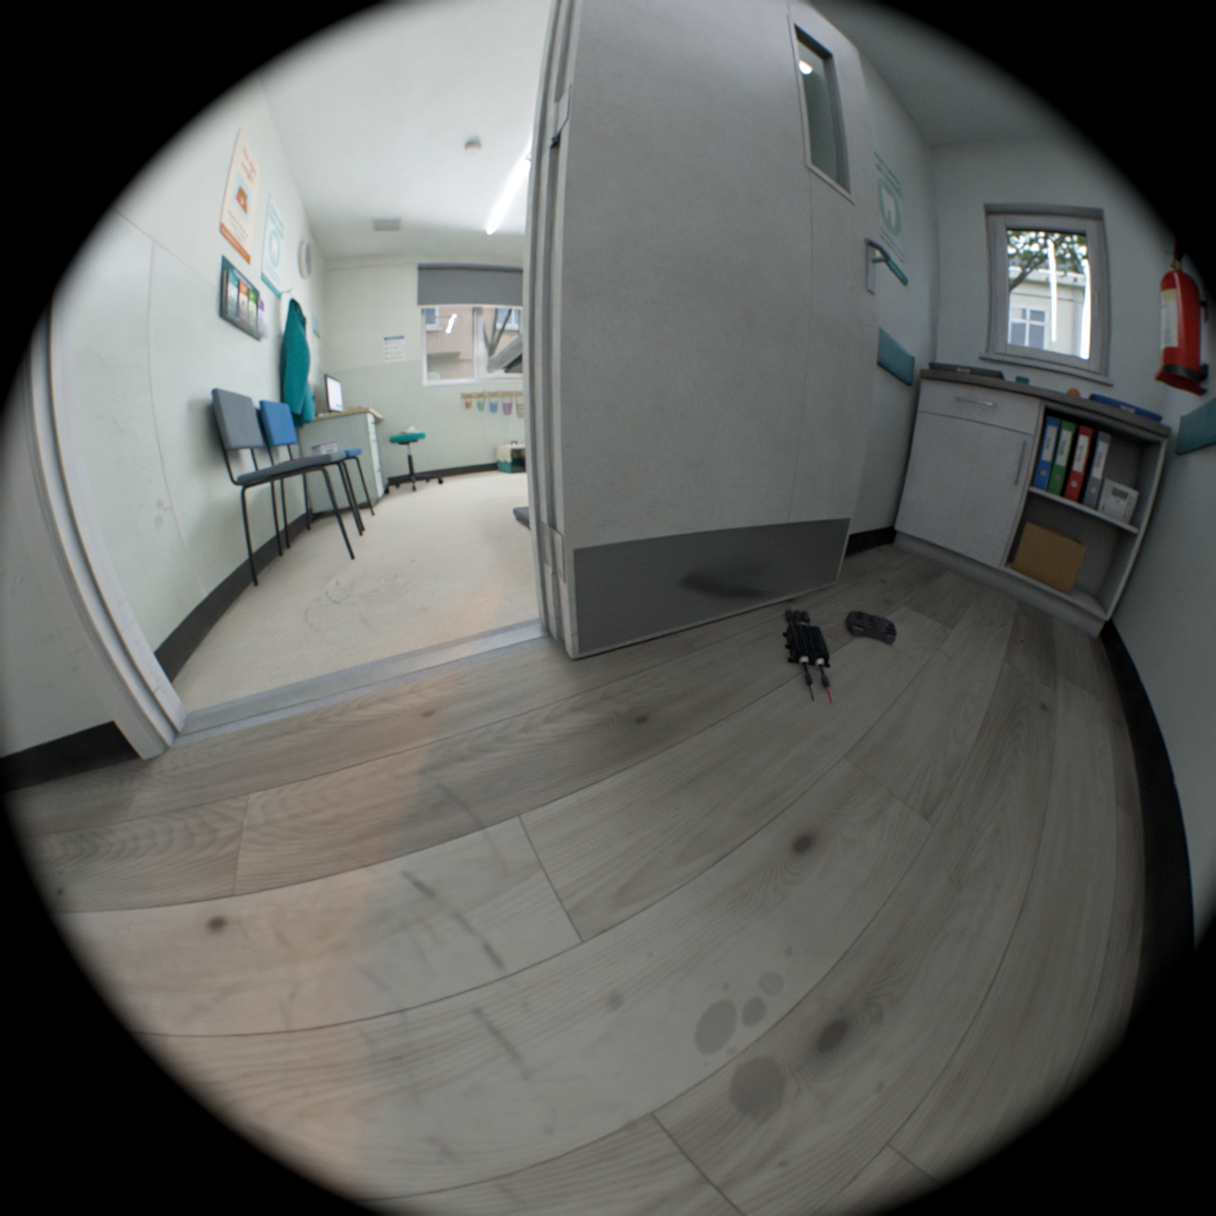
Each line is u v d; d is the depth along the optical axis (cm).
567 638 71.4
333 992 17.4
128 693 27.9
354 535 159.6
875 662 72.8
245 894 22.3
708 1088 14.7
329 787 40.2
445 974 22.9
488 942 27.0
